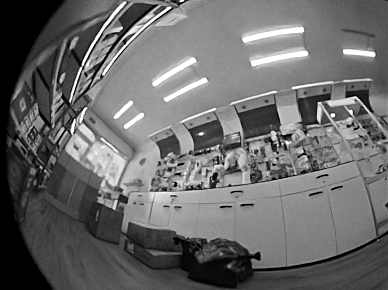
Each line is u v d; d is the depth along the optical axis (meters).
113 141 3.523
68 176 0.799
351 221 0.759
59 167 0.662
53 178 0.526
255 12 1.283
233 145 2.371
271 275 0.700
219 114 3.150
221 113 3.128
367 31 0.770
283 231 1.022
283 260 0.845
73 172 0.896
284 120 2.441
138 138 3.904
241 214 1.270
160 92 2.597
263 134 2.382
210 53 1.967
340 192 0.978
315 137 1.847
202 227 1.337
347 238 0.687
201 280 0.575
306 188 1.174
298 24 1.331
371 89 1.828
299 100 2.092
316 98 1.995
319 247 0.779
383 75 1.381
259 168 2.023
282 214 1.128
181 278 0.577
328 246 0.742
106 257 0.405
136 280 0.333
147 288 0.301
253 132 2.486
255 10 1.250
